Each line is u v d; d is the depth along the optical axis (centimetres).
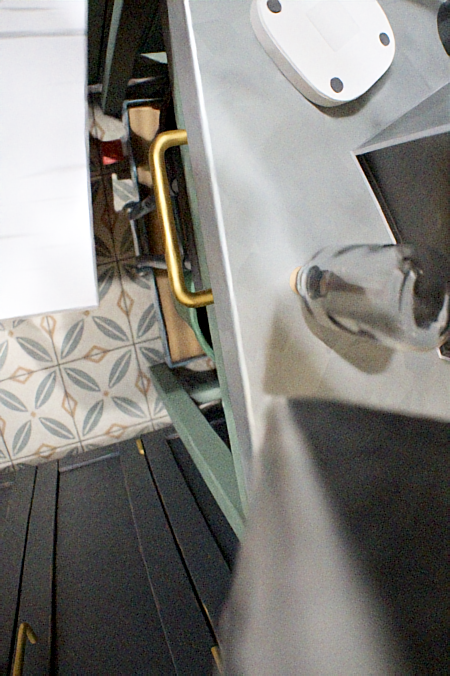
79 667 39.0
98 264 95.4
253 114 20.7
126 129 77.3
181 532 61.3
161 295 86.0
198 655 39.2
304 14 19.1
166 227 27.5
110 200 93.8
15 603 47.9
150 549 58.2
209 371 110.6
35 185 15.2
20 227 15.3
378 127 23.7
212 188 20.8
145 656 40.4
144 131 78.6
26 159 14.8
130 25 50.3
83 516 69.5
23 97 14.2
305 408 6.9
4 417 92.1
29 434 95.2
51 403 96.3
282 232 22.5
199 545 57.9
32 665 38.3
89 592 51.2
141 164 79.7
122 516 68.5
